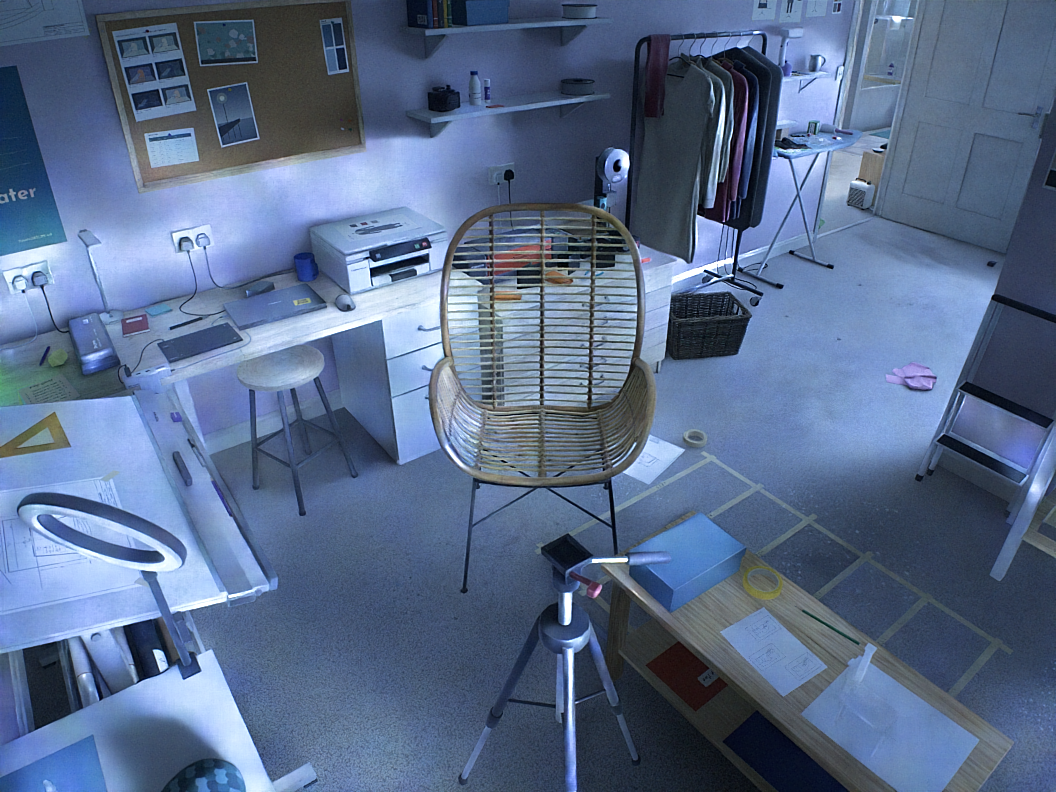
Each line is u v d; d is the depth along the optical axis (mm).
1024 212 2423
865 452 3081
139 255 2586
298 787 1813
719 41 3874
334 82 2736
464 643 2244
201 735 1202
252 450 2790
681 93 3425
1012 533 2334
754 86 3464
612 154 3300
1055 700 2007
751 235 4806
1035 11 4444
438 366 2371
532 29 3163
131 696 1263
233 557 1481
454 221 3358
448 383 2457
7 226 2279
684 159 3538
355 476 2946
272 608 2359
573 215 3783
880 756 1422
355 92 2797
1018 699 2019
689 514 2076
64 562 1362
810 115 4645
